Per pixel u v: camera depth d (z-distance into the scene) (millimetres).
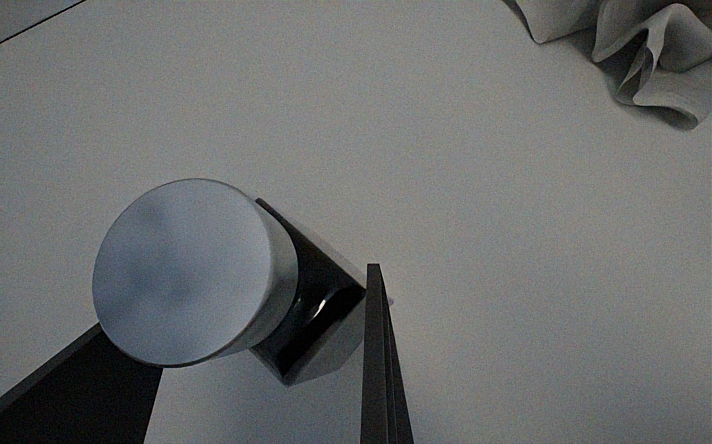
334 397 226
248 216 73
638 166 250
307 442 221
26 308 260
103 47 322
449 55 288
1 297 264
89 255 267
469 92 277
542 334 226
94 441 91
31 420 75
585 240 239
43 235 275
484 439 213
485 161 261
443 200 255
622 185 247
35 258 271
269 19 314
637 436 207
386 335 102
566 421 212
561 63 277
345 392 226
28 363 249
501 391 219
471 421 216
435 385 223
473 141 266
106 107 303
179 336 68
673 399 210
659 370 215
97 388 92
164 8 328
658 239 235
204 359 67
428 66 287
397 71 288
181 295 70
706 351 215
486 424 215
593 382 216
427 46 292
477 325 231
